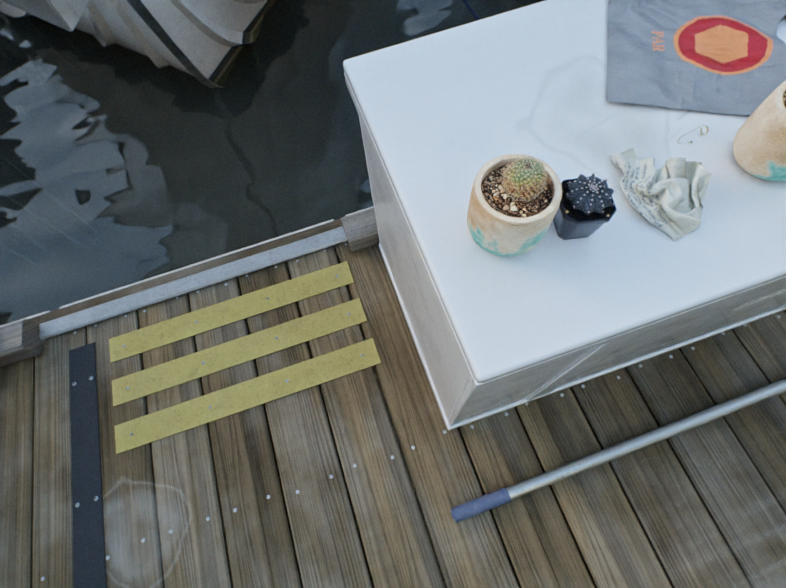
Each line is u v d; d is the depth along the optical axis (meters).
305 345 1.112
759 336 1.037
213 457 1.032
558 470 0.926
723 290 0.469
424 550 0.910
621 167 0.522
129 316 1.182
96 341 1.159
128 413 1.074
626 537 0.893
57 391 1.111
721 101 0.564
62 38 4.018
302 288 1.174
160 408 1.073
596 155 0.552
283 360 1.101
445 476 0.965
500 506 0.932
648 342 0.743
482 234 0.465
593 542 0.894
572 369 0.695
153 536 0.959
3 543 0.976
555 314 0.472
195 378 1.094
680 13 0.639
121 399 1.087
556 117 0.582
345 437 1.013
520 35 0.650
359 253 1.209
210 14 1.451
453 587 0.881
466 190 0.545
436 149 0.575
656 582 0.859
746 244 0.488
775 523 0.884
